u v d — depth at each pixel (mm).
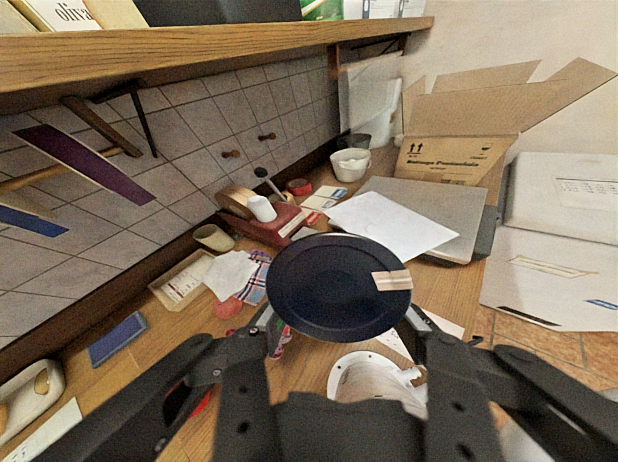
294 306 88
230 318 373
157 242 447
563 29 493
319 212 579
